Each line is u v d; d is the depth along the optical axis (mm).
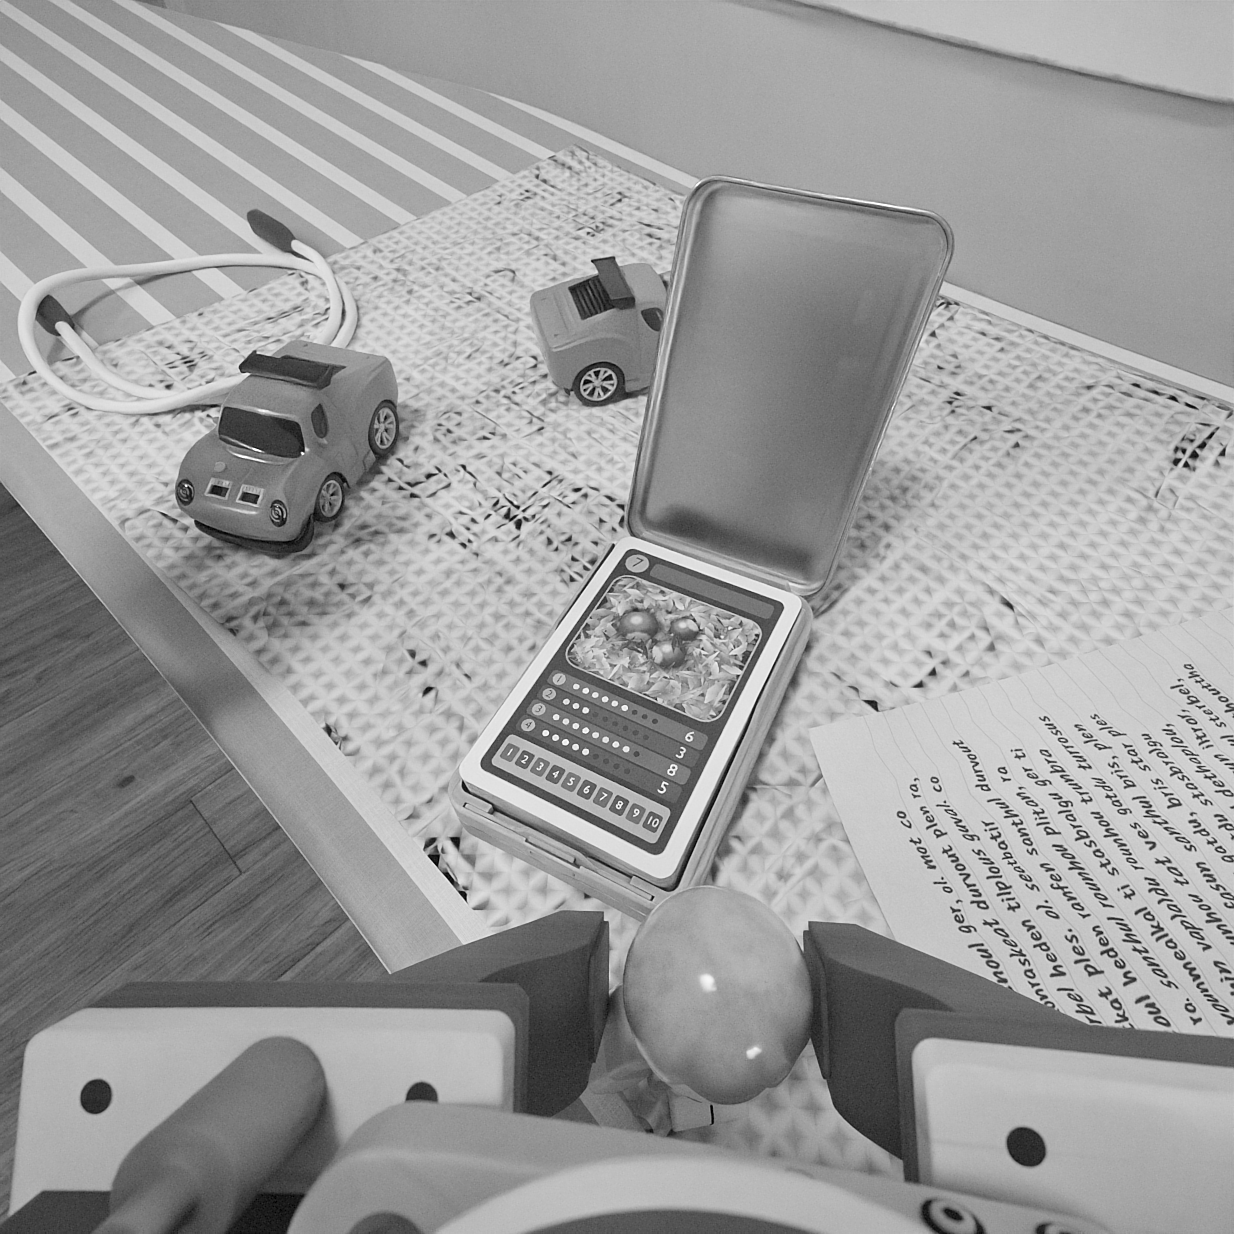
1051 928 195
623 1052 133
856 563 268
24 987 1020
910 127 405
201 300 379
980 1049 67
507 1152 51
